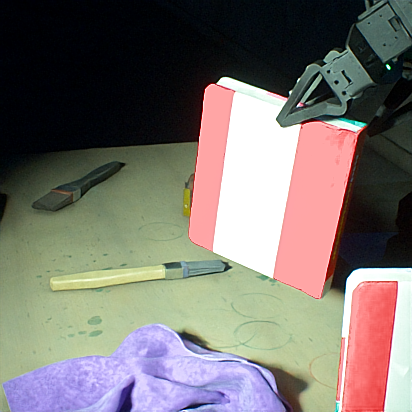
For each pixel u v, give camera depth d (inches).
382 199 133.52
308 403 34.66
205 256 46.67
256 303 42.07
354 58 29.10
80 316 40.43
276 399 32.53
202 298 42.37
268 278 44.52
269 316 40.95
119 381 34.60
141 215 51.51
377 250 65.05
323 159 33.06
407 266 56.65
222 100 34.36
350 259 63.50
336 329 40.03
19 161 59.43
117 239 48.32
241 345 38.51
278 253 36.22
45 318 40.17
